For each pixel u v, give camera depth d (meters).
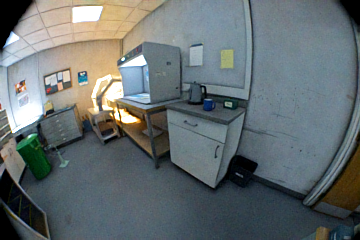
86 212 0.724
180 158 1.338
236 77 1.051
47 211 0.441
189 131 1.073
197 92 1.110
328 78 0.404
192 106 1.095
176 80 1.464
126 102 1.505
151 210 0.939
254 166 1.170
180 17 1.145
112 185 1.160
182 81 1.571
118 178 1.281
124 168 1.467
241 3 0.619
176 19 1.198
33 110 1.164
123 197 1.033
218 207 0.976
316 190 0.598
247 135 1.182
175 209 0.970
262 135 1.056
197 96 1.124
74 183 1.017
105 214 0.786
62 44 1.246
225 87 1.131
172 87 1.454
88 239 0.464
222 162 0.989
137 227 0.745
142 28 1.755
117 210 0.868
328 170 0.514
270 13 0.510
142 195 1.098
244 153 1.273
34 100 1.133
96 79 2.502
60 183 0.915
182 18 1.135
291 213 0.690
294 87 0.687
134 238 0.636
